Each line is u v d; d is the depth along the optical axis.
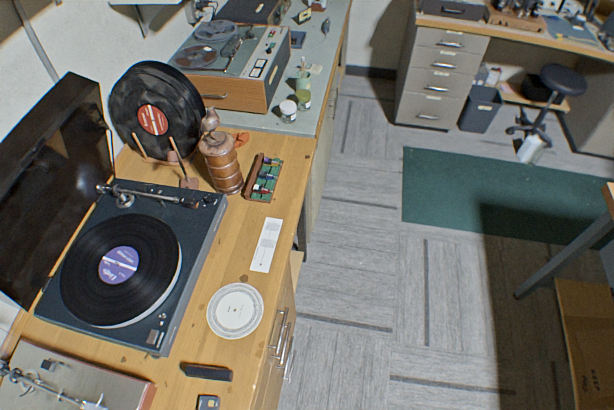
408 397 1.431
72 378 0.632
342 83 2.839
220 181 0.962
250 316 0.796
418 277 1.780
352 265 1.820
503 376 1.473
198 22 1.511
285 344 0.999
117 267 0.760
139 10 1.046
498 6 1.740
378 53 2.713
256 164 1.055
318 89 1.347
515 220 2.002
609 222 1.098
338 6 1.835
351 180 2.186
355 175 2.213
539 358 1.515
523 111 2.663
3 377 0.617
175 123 0.976
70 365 0.647
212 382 0.707
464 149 2.373
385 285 1.752
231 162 0.923
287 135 1.181
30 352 0.656
